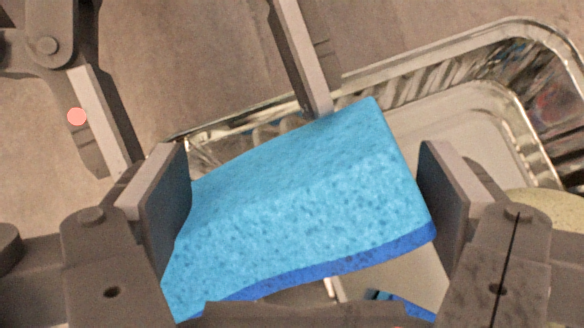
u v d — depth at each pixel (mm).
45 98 270
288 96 240
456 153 116
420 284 267
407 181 103
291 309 69
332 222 107
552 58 264
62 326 247
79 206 260
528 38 262
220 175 161
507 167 285
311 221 109
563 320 87
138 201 97
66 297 62
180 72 280
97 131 127
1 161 261
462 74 282
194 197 150
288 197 108
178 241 118
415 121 286
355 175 102
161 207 107
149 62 279
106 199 106
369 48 293
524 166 286
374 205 104
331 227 108
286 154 141
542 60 270
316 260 113
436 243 114
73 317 59
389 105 280
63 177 262
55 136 266
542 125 285
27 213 256
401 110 287
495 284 63
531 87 282
